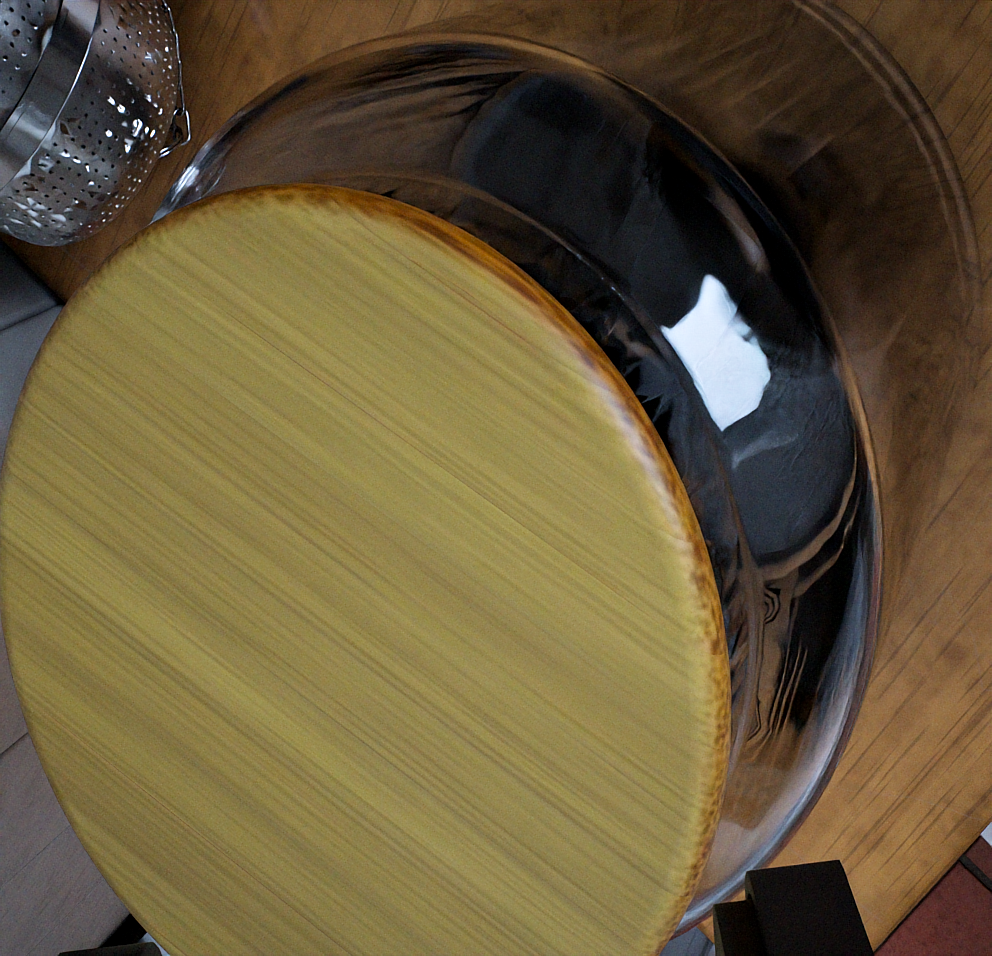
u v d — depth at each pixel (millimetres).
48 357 174
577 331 152
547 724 162
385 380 158
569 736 161
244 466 168
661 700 156
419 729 168
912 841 313
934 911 1312
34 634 185
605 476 152
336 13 312
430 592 163
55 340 173
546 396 152
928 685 303
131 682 181
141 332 168
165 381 168
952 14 269
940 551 295
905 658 304
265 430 165
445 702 166
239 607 173
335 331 159
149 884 189
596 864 164
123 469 174
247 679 175
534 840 166
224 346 164
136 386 170
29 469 179
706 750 156
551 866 167
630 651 156
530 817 166
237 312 163
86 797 189
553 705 161
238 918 185
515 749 164
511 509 157
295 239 158
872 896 320
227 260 162
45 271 356
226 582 173
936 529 294
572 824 164
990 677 298
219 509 170
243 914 185
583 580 156
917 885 316
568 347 151
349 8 311
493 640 162
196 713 179
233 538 171
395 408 159
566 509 155
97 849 191
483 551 159
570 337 151
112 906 800
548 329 151
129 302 167
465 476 158
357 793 174
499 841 168
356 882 177
